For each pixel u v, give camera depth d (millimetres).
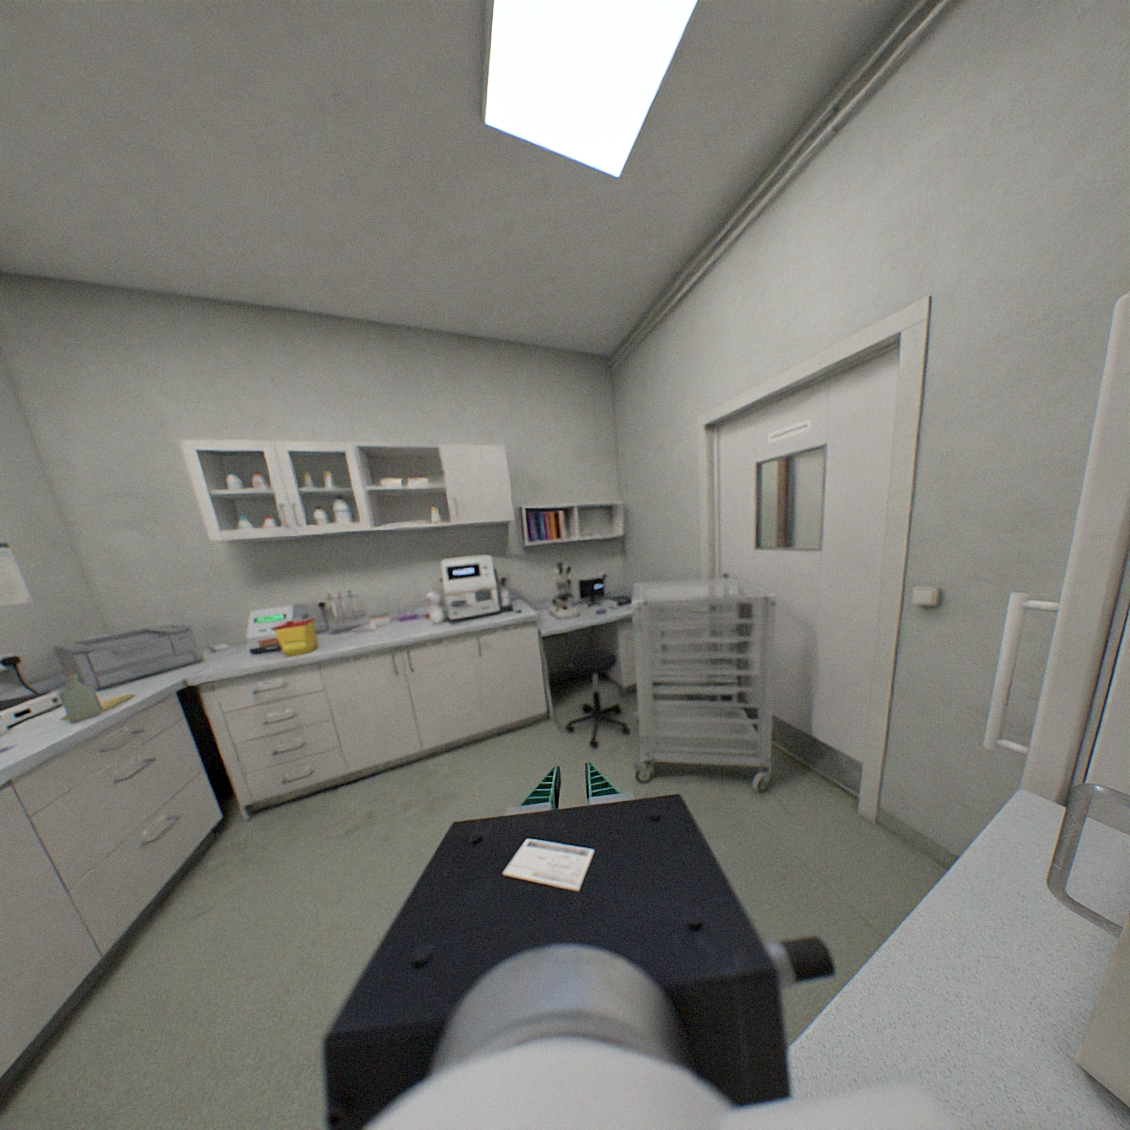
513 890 122
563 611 2533
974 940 365
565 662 3061
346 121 1108
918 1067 284
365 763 1910
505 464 2304
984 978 334
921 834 1231
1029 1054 283
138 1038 930
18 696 1393
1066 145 736
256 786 1708
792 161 1280
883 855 1251
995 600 970
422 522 2243
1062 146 741
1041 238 792
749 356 1602
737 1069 84
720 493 2011
